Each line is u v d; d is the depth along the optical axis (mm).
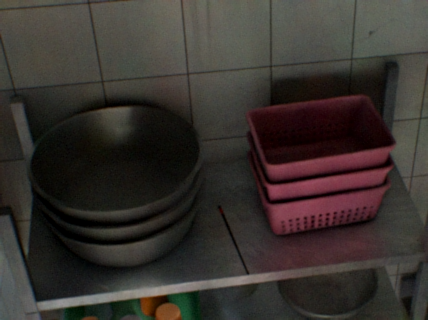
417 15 1872
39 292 1687
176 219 1696
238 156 2054
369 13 1845
